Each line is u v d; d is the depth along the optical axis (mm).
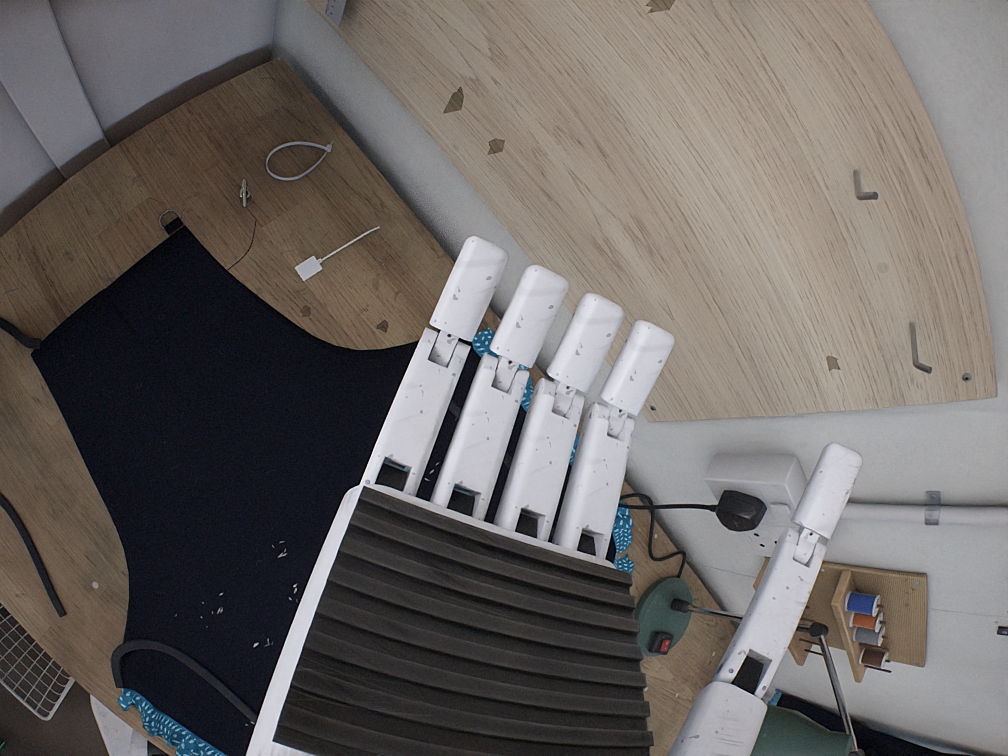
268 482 440
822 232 239
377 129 506
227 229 439
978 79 107
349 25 369
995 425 211
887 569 398
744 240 289
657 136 278
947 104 132
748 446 460
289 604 432
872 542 395
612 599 95
